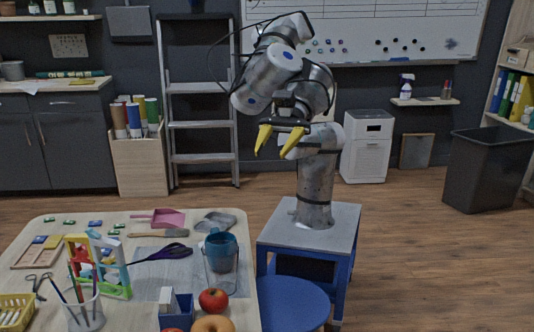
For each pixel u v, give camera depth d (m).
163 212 1.522
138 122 2.715
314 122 3.144
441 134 3.239
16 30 2.745
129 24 2.723
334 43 2.859
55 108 2.613
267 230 1.646
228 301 1.033
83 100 2.597
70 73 2.814
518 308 1.834
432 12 2.793
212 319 0.968
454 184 2.645
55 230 1.430
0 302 1.052
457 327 1.736
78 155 2.771
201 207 2.770
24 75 2.786
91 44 2.807
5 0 2.540
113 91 2.917
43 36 2.769
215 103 3.039
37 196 2.965
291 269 1.691
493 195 2.587
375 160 2.979
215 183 3.125
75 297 1.106
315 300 1.419
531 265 2.122
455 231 2.438
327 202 1.611
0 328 0.943
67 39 2.782
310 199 1.596
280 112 1.011
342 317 1.645
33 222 1.484
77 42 2.794
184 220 1.480
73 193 2.975
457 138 2.540
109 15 2.682
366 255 2.228
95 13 2.717
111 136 2.712
